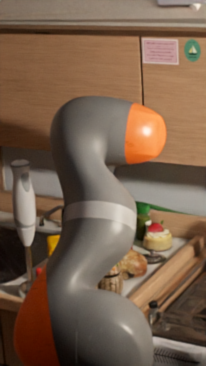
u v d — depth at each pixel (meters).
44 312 1.413
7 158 2.646
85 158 1.549
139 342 1.388
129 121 1.579
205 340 1.823
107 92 2.190
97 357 1.368
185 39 2.037
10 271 2.510
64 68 2.237
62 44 2.220
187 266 2.143
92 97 1.619
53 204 2.473
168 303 1.992
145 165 2.396
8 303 1.947
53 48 2.238
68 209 1.528
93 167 1.541
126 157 1.598
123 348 1.372
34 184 2.618
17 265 2.494
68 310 1.398
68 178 1.549
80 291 1.437
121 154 1.590
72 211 1.514
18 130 2.371
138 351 1.385
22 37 2.279
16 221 1.936
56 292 1.428
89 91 2.217
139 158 1.607
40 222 2.313
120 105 1.597
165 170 2.367
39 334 1.400
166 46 2.068
